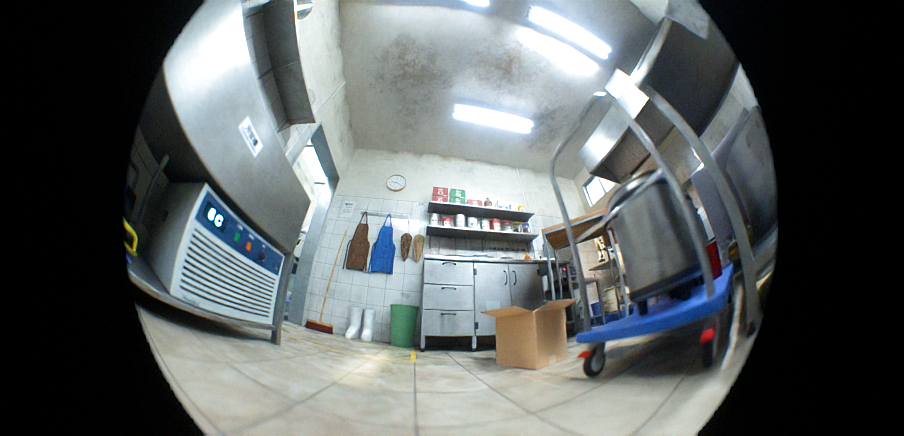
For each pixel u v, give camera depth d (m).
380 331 1.897
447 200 2.684
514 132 2.894
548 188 3.445
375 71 2.022
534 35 1.563
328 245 2.260
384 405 0.329
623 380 0.269
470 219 2.610
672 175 0.255
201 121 0.182
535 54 1.782
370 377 0.545
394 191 2.832
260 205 0.548
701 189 0.462
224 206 0.368
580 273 0.570
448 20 1.503
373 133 2.911
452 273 1.741
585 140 2.847
